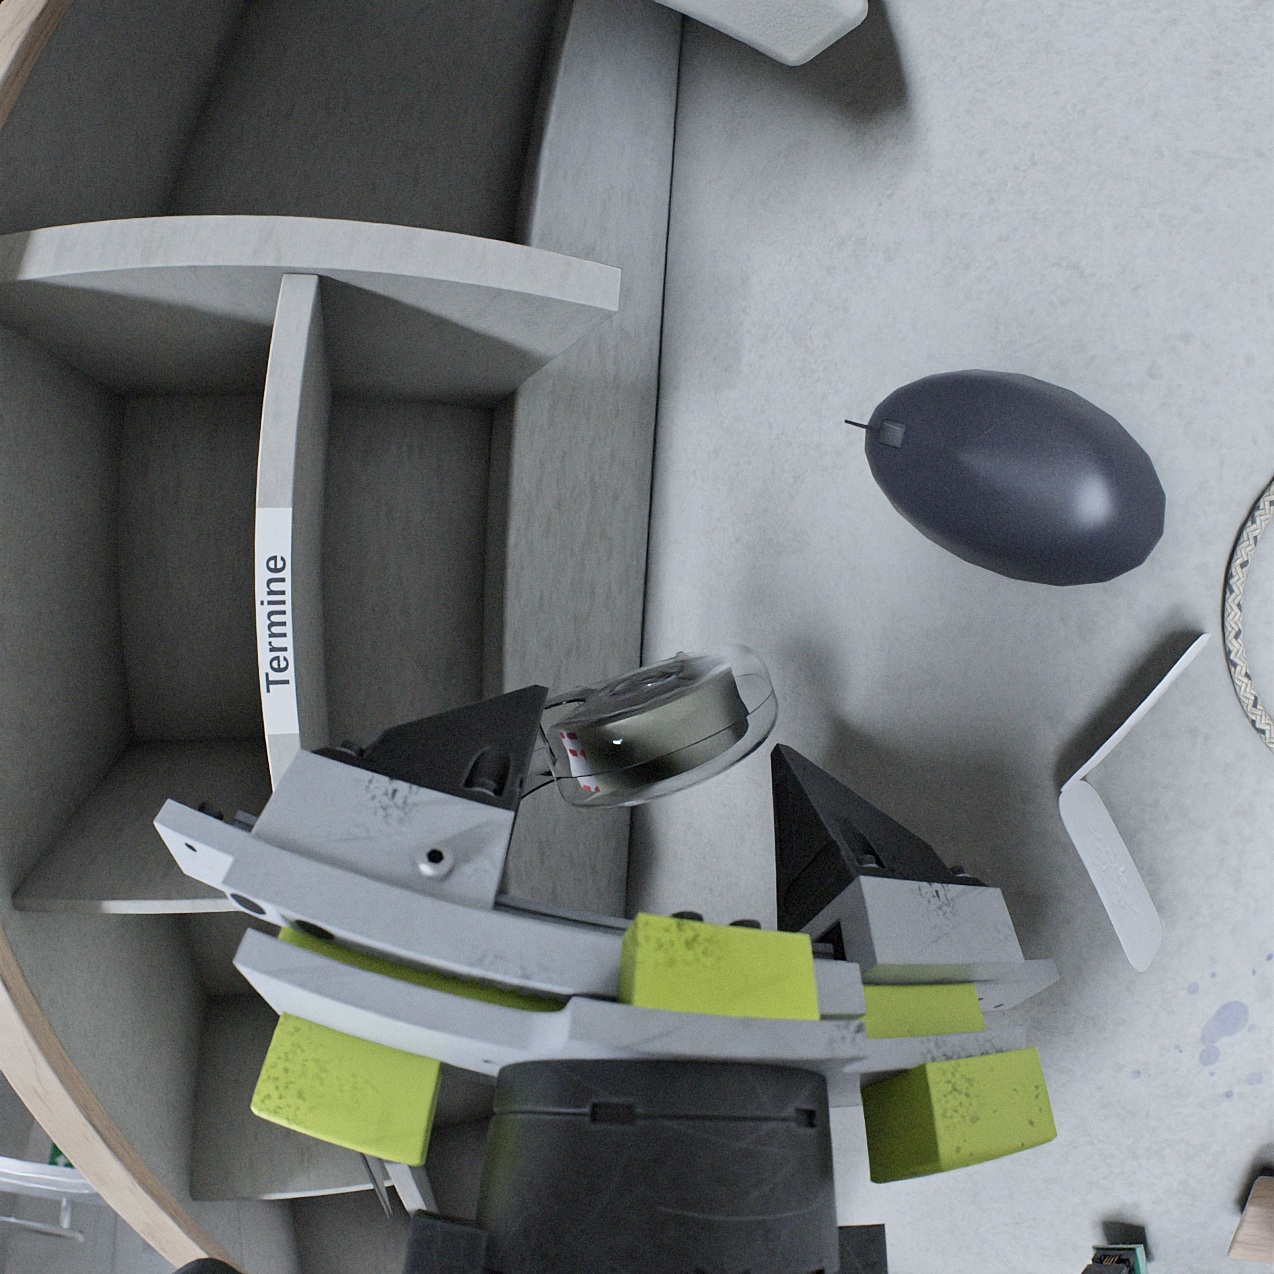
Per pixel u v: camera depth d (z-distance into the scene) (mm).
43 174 87
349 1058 72
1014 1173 125
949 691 178
